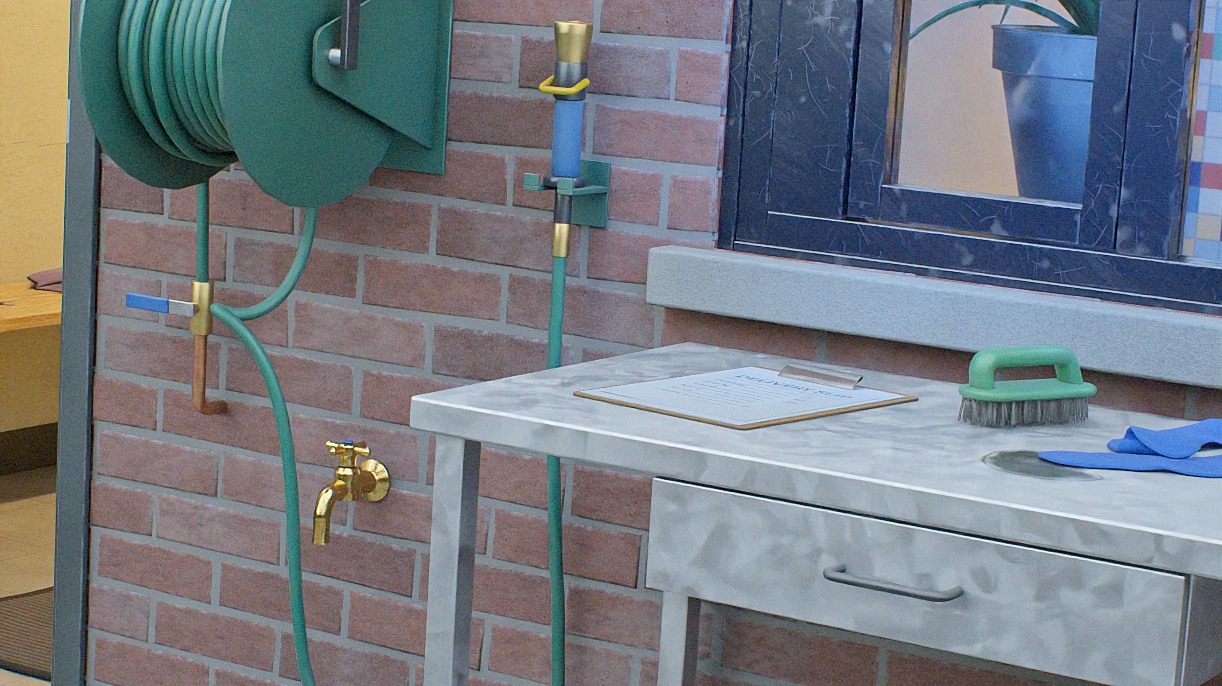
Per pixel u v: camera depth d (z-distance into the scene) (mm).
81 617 3796
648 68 3218
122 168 3259
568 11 3271
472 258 3384
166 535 3709
